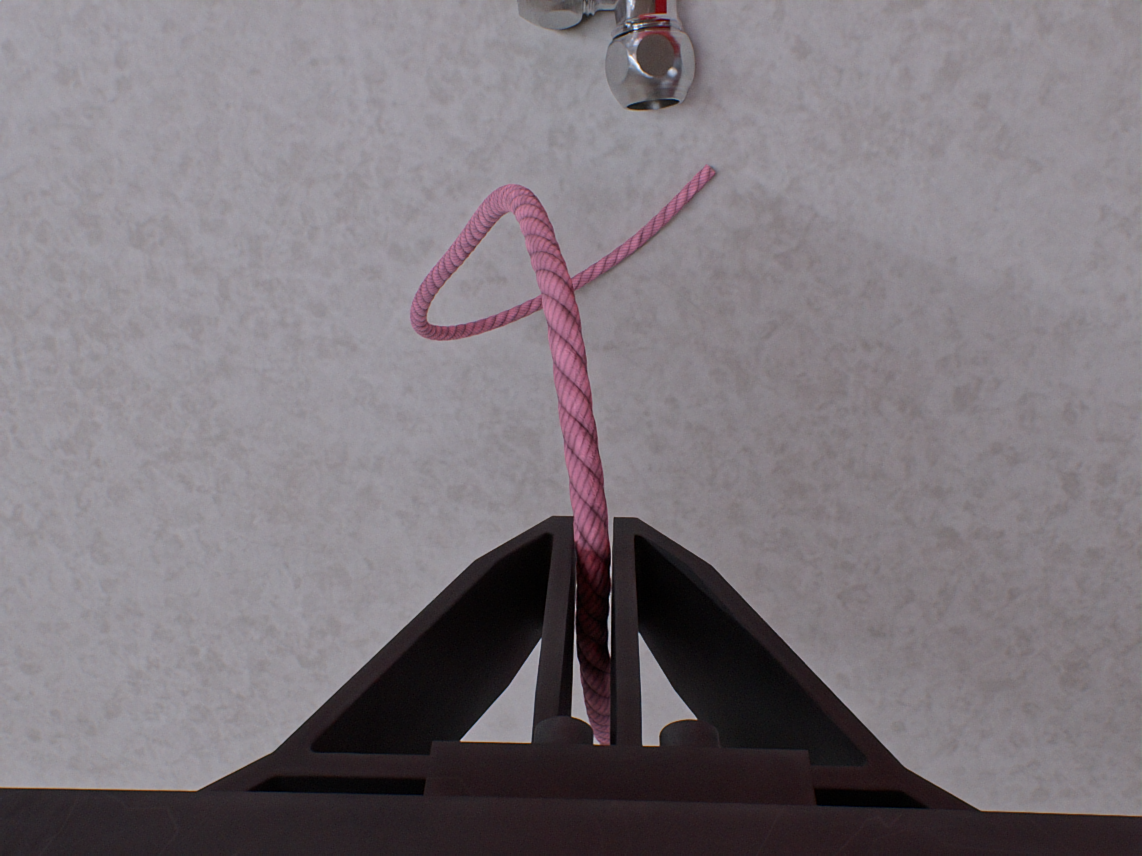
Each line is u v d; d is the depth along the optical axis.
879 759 0.091
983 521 0.328
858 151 0.297
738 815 0.053
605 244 0.310
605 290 0.314
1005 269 0.304
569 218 0.309
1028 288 0.305
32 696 0.374
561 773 0.059
